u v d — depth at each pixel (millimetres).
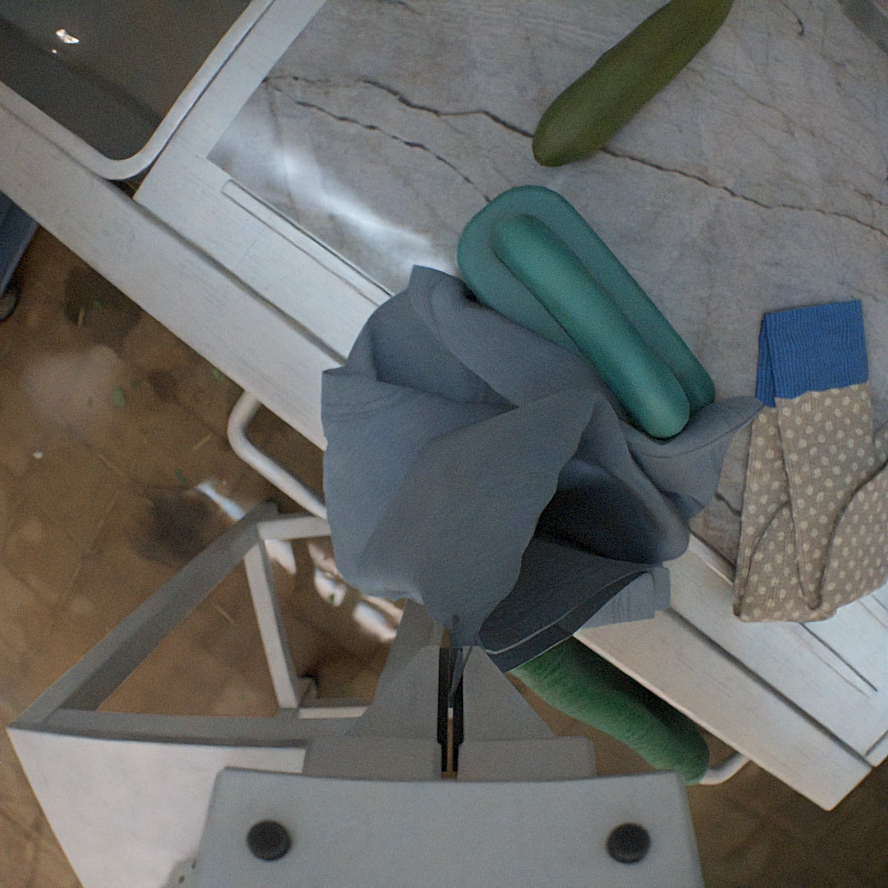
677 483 356
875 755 422
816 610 366
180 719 567
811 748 424
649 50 315
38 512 1392
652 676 423
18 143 392
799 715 421
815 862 1403
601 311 284
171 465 1336
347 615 1362
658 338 339
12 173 397
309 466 1309
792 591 378
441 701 136
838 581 357
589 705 463
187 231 399
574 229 333
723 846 1407
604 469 352
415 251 383
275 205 384
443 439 335
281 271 399
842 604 363
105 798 547
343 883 81
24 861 1669
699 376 341
